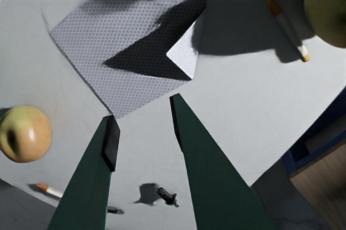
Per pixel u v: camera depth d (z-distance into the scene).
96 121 0.322
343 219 0.737
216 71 0.278
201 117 0.310
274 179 1.068
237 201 0.068
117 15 0.249
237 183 0.073
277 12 0.228
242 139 0.324
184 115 0.112
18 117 0.267
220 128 0.317
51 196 0.416
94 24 0.255
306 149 0.781
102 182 0.100
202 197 0.073
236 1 0.236
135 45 0.266
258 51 0.262
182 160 0.348
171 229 0.440
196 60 0.272
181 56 0.251
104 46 0.268
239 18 0.245
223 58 0.269
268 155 0.336
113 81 0.290
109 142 0.117
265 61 0.267
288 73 0.272
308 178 0.628
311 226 1.272
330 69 0.265
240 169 0.352
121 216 0.428
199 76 0.282
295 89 0.282
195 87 0.289
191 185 0.078
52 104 0.312
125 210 0.417
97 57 0.274
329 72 0.267
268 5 0.229
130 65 0.278
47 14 0.250
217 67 0.275
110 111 0.313
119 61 0.276
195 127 0.103
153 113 0.311
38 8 0.246
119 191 0.391
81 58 0.276
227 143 0.329
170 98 0.130
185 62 0.258
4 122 0.265
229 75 0.279
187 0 0.238
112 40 0.264
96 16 0.250
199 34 0.249
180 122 0.109
